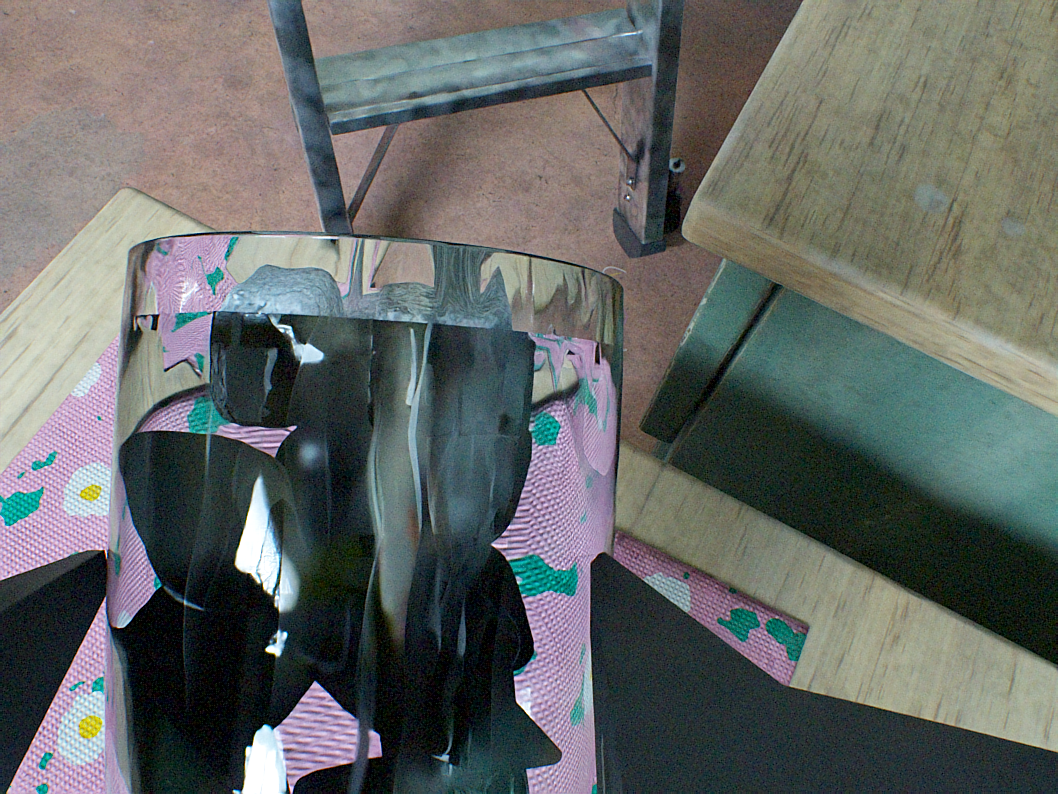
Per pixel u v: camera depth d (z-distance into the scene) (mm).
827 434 316
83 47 1266
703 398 381
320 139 880
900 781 68
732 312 289
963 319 225
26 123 1200
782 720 76
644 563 240
